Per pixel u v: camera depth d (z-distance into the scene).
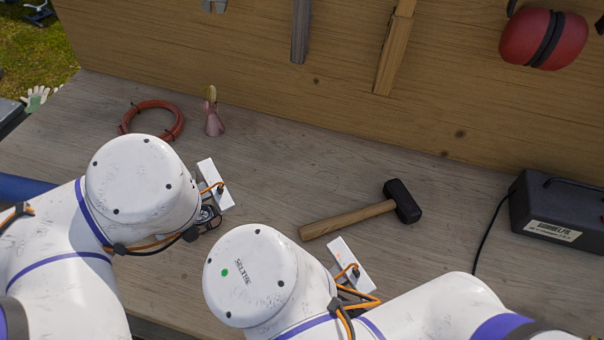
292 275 0.349
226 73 0.991
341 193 0.901
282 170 0.936
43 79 2.402
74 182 0.436
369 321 0.380
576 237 0.806
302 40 0.777
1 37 2.659
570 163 0.889
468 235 0.847
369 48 0.821
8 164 0.903
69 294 0.362
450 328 0.344
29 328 0.306
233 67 0.969
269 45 0.889
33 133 0.969
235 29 0.883
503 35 0.686
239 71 0.973
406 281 0.771
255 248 0.366
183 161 0.937
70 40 1.068
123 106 1.049
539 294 0.768
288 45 0.874
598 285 0.787
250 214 0.851
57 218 0.408
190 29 0.921
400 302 0.398
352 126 1.000
